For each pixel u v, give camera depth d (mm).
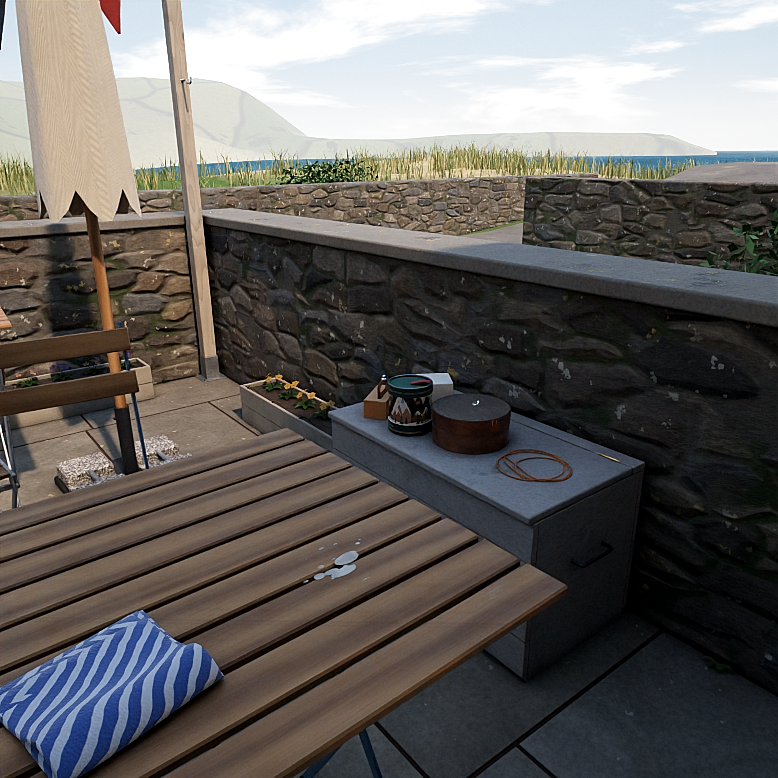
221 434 2980
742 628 1551
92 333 1400
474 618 669
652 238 4902
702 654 1642
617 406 1698
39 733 516
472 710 1484
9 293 3097
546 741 1404
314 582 729
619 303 1629
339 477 967
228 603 696
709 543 1573
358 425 1879
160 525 845
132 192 2153
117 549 798
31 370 3138
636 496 1655
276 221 3109
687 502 1596
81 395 1394
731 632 1576
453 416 1687
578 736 1415
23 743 529
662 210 4793
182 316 3645
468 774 1331
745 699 1505
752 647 1541
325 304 2739
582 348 1747
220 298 3600
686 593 1653
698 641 1655
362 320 2546
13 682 590
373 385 2582
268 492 926
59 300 3238
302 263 2817
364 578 735
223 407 3301
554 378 1845
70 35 1906
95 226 2175
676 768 1338
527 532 1424
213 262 3571
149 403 3365
